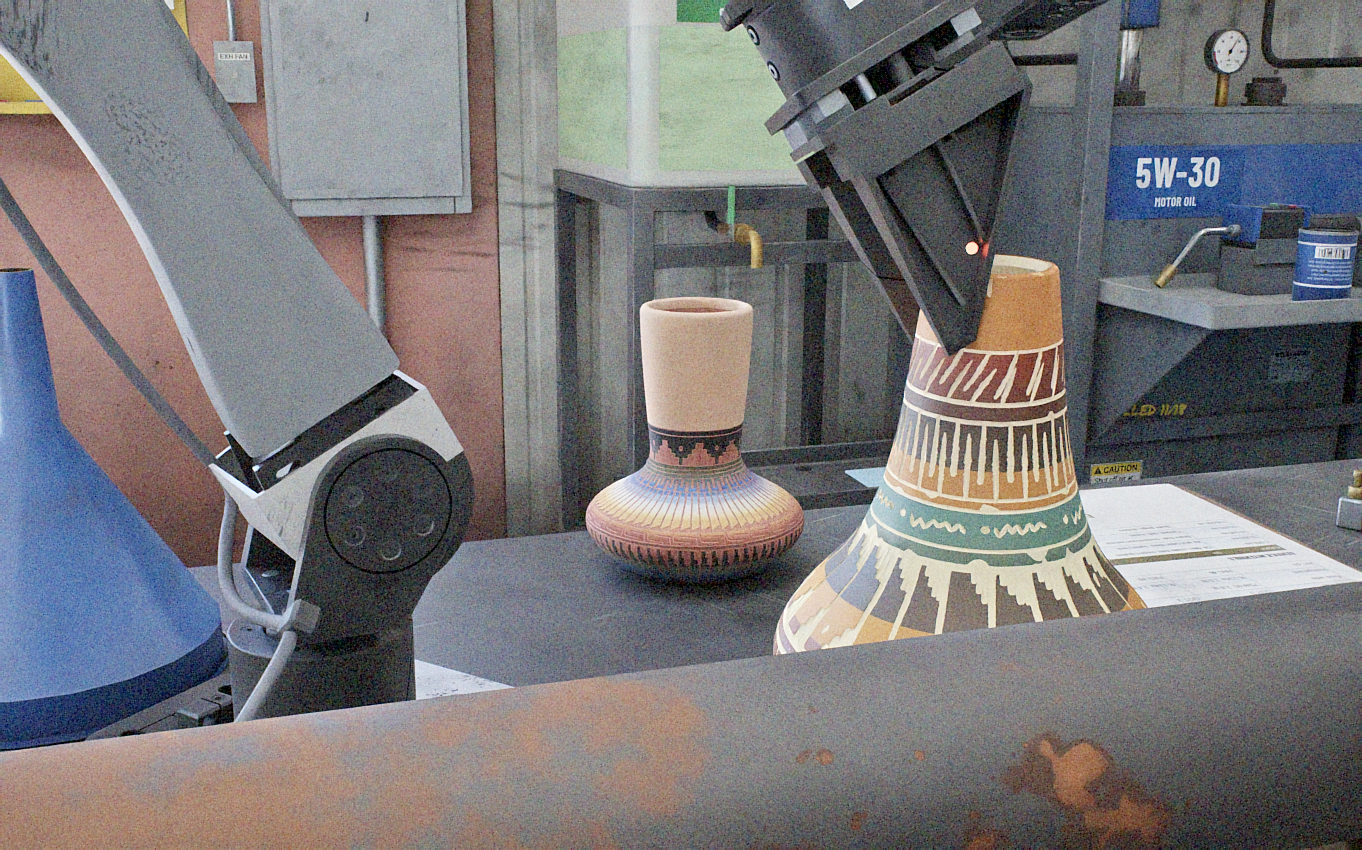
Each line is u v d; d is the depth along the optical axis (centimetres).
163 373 284.3
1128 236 258.1
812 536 83.3
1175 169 257.5
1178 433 266.0
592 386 313.9
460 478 46.0
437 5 270.5
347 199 274.8
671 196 235.6
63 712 56.5
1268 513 88.2
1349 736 37.1
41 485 58.7
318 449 43.4
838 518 86.8
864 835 32.9
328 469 43.0
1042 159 260.9
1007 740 34.5
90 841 28.6
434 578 75.9
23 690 56.0
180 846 28.9
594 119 256.7
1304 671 37.5
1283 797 36.6
